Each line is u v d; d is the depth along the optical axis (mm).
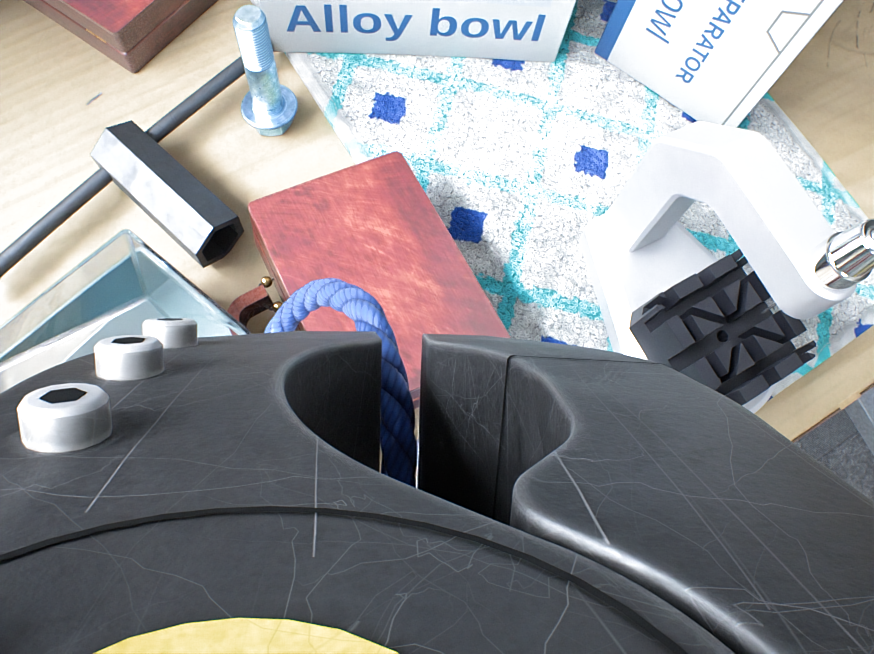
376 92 328
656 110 340
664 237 298
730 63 297
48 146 310
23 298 286
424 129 324
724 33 287
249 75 282
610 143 331
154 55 329
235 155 317
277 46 326
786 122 346
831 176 339
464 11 306
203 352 68
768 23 269
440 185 315
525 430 68
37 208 300
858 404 1155
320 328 248
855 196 342
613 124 335
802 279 202
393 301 256
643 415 52
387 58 335
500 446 75
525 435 68
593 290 305
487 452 78
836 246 189
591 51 348
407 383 121
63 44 329
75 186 305
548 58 339
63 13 315
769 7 263
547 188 319
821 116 357
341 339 87
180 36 336
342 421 82
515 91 335
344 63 332
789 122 347
